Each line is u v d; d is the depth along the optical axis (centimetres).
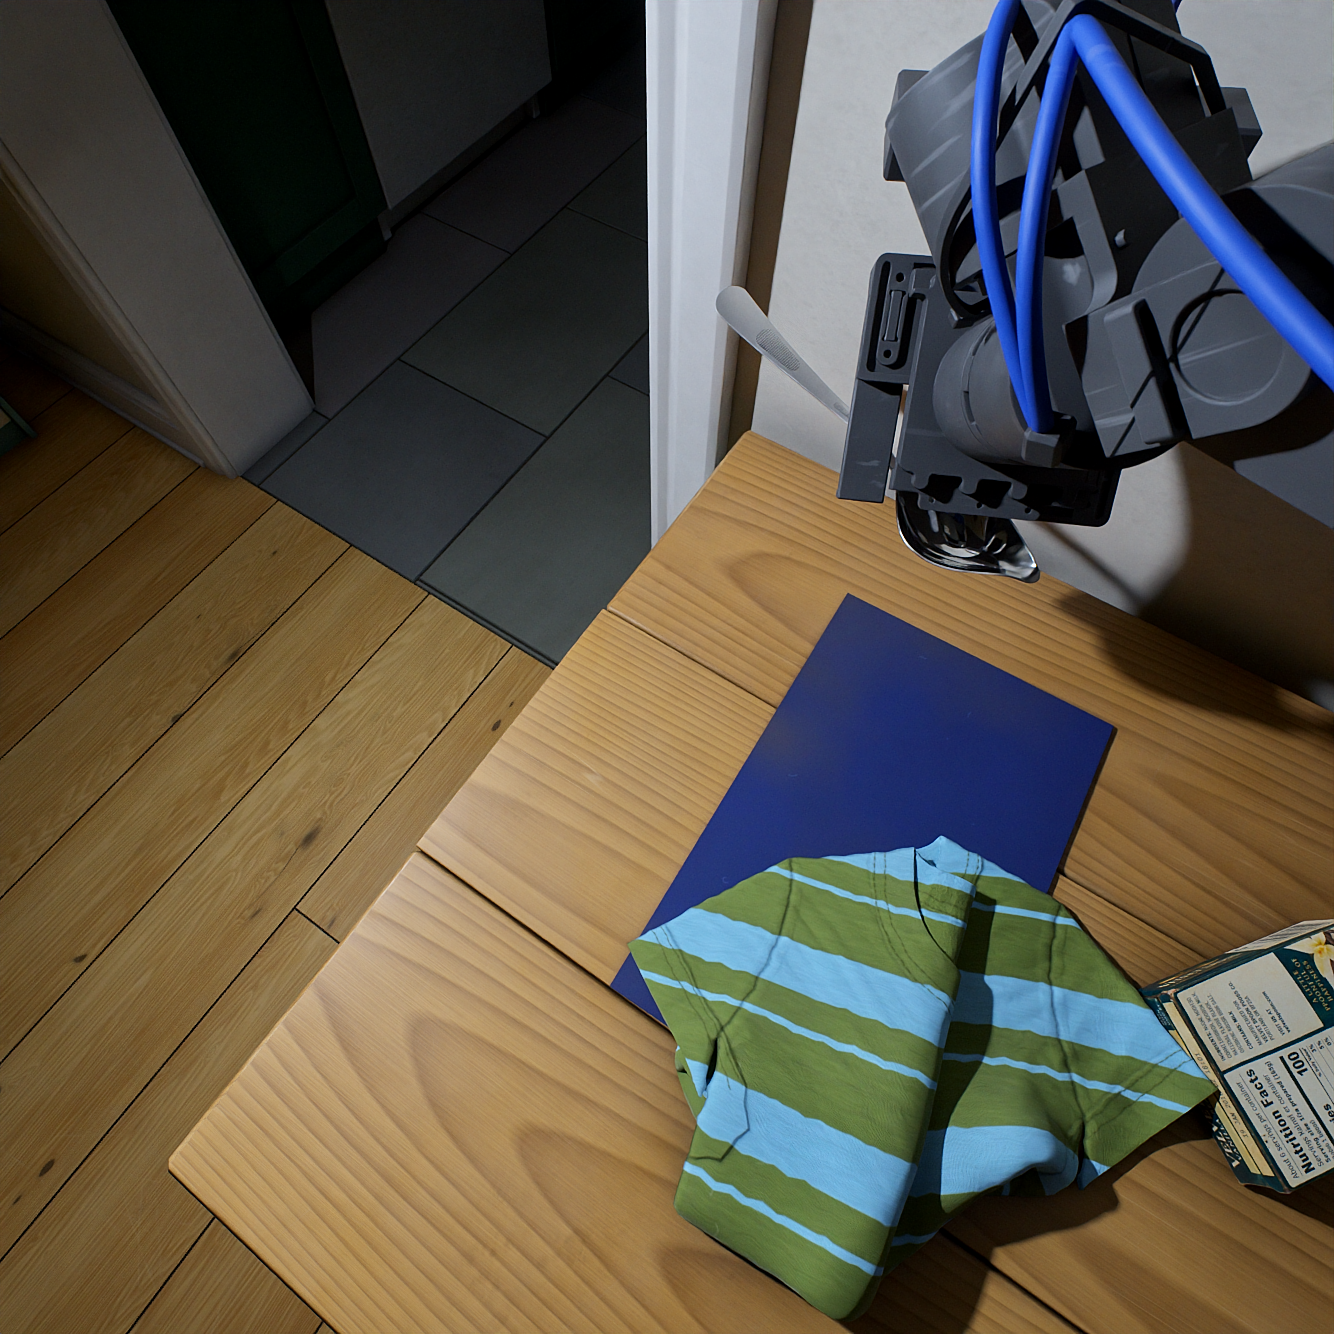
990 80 19.4
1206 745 48.0
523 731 48.8
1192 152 20.1
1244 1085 37.0
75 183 108.9
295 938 118.1
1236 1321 35.8
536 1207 37.9
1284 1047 37.4
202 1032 112.6
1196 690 49.6
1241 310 16.3
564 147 203.9
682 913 43.6
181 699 135.6
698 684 50.1
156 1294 99.5
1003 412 24.2
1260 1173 36.2
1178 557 49.0
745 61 39.0
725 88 40.5
